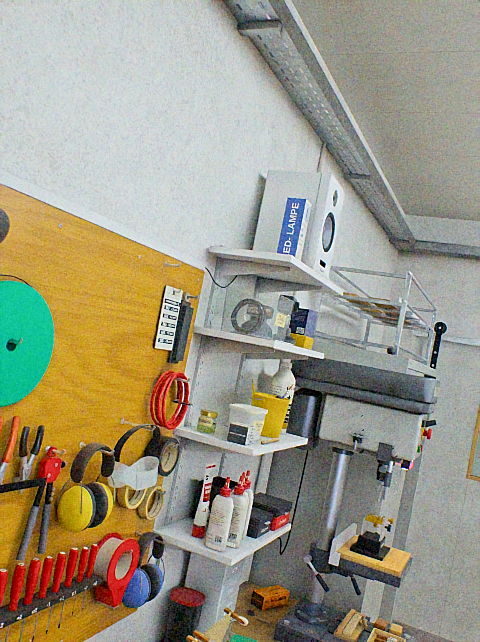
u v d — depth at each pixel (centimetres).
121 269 134.9
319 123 228.3
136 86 132.1
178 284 158.3
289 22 168.6
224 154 173.5
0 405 104.4
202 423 170.2
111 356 136.7
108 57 122.4
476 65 214.5
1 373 103.3
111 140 127.5
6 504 114.0
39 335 110.4
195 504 186.6
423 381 194.5
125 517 153.1
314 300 271.5
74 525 123.3
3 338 102.6
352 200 301.1
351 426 205.3
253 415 171.2
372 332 393.6
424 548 391.2
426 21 194.2
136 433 151.5
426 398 193.9
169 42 140.5
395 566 194.2
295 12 202.1
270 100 195.6
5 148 102.8
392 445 198.0
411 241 397.7
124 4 124.1
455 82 229.5
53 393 121.0
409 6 188.1
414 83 236.7
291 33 171.1
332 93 210.6
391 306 264.9
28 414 115.5
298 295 250.9
